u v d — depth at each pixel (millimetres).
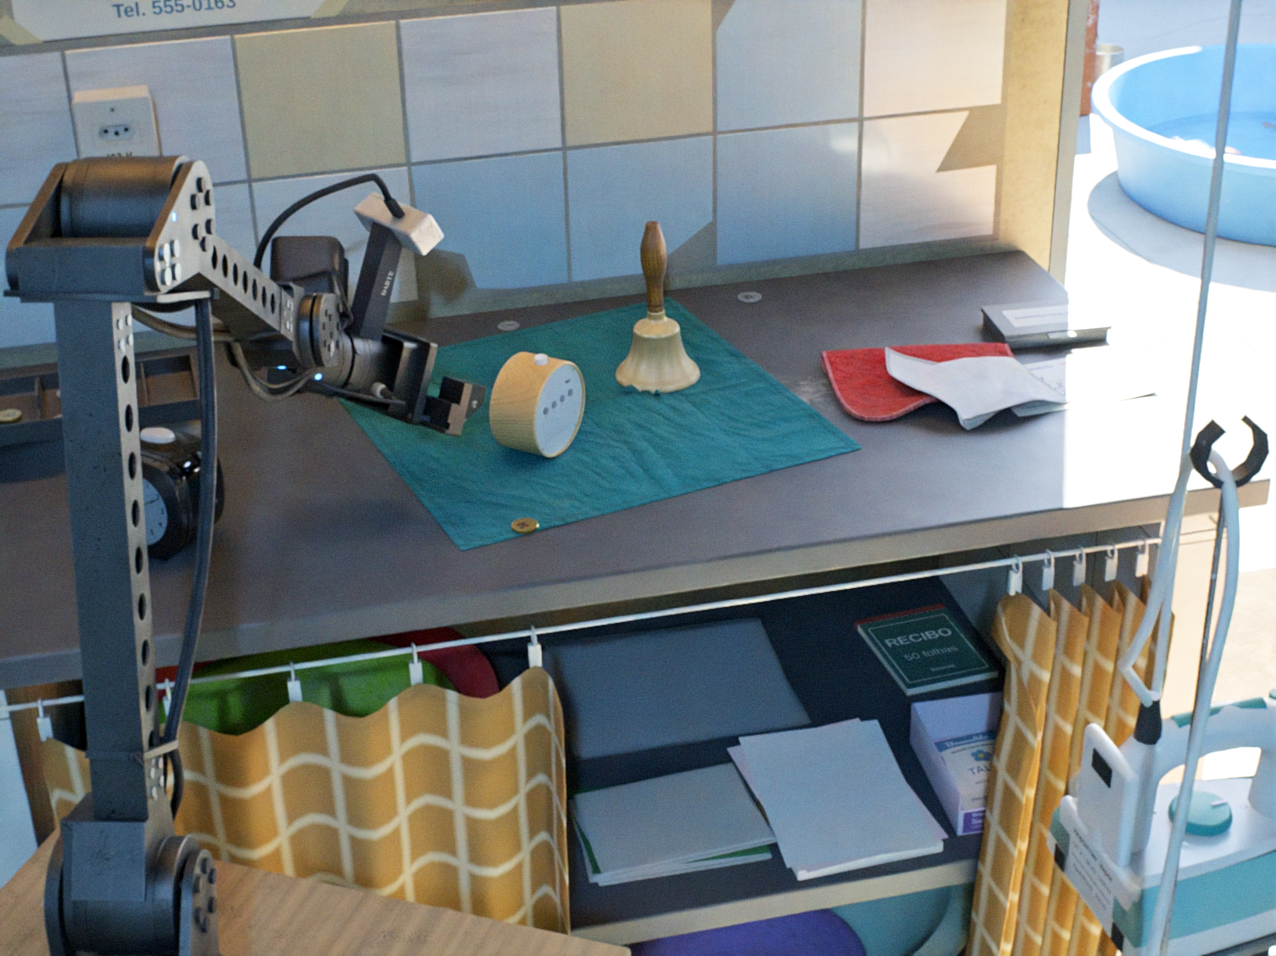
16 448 1862
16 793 1649
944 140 2145
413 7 1952
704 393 1924
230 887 1392
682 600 2347
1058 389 1914
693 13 2015
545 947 1330
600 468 1796
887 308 2094
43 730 1597
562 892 1763
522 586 1626
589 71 2018
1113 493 1734
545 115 2028
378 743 1637
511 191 2058
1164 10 6257
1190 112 5164
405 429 1874
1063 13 2114
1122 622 1771
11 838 1668
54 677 1564
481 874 1741
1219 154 1200
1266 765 1237
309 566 1659
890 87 2101
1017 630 1766
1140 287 4337
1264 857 1220
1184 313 4211
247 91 1946
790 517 1711
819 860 1922
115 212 1122
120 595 1101
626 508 1731
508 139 2031
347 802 1670
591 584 1639
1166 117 5133
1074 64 2143
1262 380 3920
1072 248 4542
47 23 1875
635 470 1790
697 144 2081
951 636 2271
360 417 1898
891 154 2138
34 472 1818
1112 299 4283
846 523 1700
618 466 1798
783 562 1673
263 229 2015
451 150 2022
